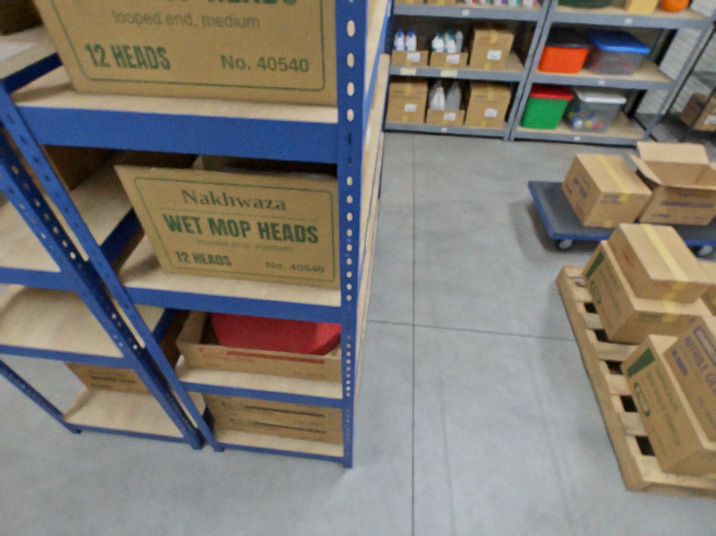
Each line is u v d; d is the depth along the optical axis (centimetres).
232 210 80.6
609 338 198.3
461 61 333.8
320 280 93.0
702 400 141.8
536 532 151.7
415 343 212.8
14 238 101.2
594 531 152.0
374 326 220.5
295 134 61.6
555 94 348.9
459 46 352.6
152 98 64.9
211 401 147.8
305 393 124.3
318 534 150.4
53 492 159.0
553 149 367.4
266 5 54.3
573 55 322.3
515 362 205.3
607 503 159.0
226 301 94.1
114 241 105.0
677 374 154.3
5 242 100.0
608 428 178.4
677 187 236.7
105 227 104.8
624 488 163.0
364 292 154.7
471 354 208.4
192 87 63.6
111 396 176.2
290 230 82.8
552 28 352.8
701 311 179.7
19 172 75.6
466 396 191.5
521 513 156.2
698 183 262.6
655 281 176.2
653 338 168.8
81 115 63.2
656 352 164.5
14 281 98.0
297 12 54.5
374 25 98.4
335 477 164.9
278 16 55.1
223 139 63.5
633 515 156.0
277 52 58.6
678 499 160.2
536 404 189.0
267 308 94.2
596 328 204.9
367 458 170.5
